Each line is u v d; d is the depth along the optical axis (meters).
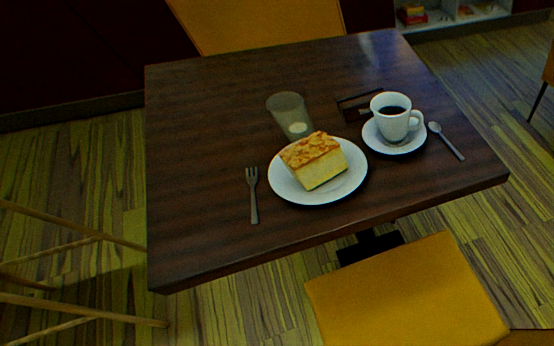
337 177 0.419
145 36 1.313
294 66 0.558
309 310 1.086
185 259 0.348
